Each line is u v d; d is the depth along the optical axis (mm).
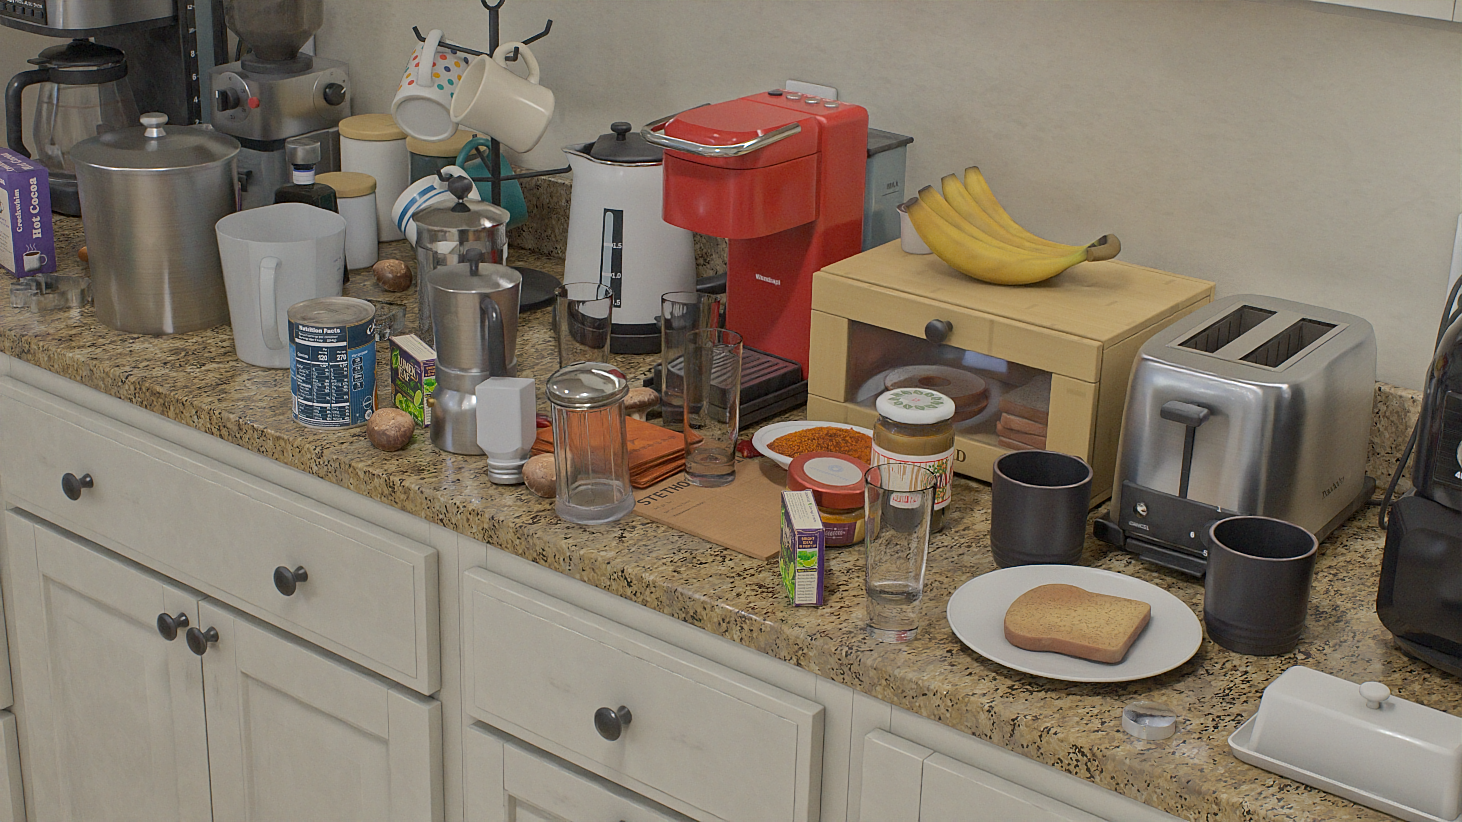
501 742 2049
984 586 1848
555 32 2664
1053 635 1749
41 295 2490
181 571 2314
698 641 1871
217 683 2328
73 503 2412
